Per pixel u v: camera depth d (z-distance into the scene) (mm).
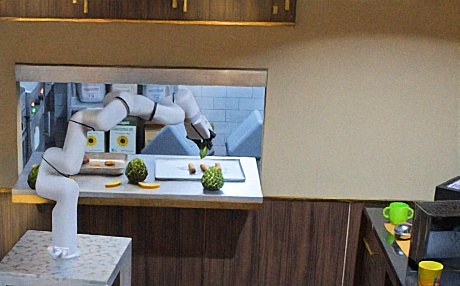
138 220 4579
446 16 4177
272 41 4260
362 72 4283
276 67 4299
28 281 3728
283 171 4465
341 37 4236
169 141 6050
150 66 4334
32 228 4627
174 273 4663
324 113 4358
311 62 4282
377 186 4462
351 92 4318
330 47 4254
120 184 4448
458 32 4197
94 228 4607
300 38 4248
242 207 4329
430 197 4465
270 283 4650
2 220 4622
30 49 4339
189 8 4215
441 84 4280
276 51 4275
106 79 4325
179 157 4872
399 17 4191
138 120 7759
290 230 4549
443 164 4407
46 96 7980
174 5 4198
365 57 4260
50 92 7908
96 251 3945
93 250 3955
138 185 4421
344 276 4614
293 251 4586
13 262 3826
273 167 4461
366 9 4187
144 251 4633
